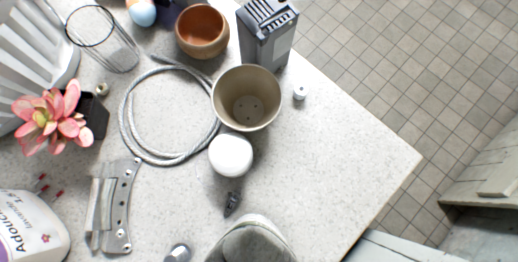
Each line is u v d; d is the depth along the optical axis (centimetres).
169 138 43.9
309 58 146.4
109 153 43.2
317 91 46.0
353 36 149.7
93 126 39.5
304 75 46.7
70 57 43.9
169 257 33.6
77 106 39.1
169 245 40.0
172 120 44.6
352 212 41.3
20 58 36.0
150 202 41.5
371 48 148.0
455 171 132.3
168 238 40.3
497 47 148.5
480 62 146.3
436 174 131.9
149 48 47.7
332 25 151.3
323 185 42.3
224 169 36.8
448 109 139.9
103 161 42.9
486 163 121.5
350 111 45.2
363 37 149.6
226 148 37.3
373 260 35.8
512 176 98.1
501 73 144.8
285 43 38.8
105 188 39.8
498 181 101.5
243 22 33.5
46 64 46.4
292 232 40.6
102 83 44.7
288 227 40.7
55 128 34.4
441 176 131.6
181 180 42.3
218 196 41.8
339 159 43.2
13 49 34.8
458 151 134.6
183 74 46.6
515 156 106.3
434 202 128.7
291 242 40.2
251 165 42.9
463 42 149.2
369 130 44.4
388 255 33.8
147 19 45.7
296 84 43.8
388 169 42.9
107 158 43.1
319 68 145.0
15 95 38.7
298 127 44.5
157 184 42.1
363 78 143.8
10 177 42.3
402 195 129.4
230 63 47.1
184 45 42.5
